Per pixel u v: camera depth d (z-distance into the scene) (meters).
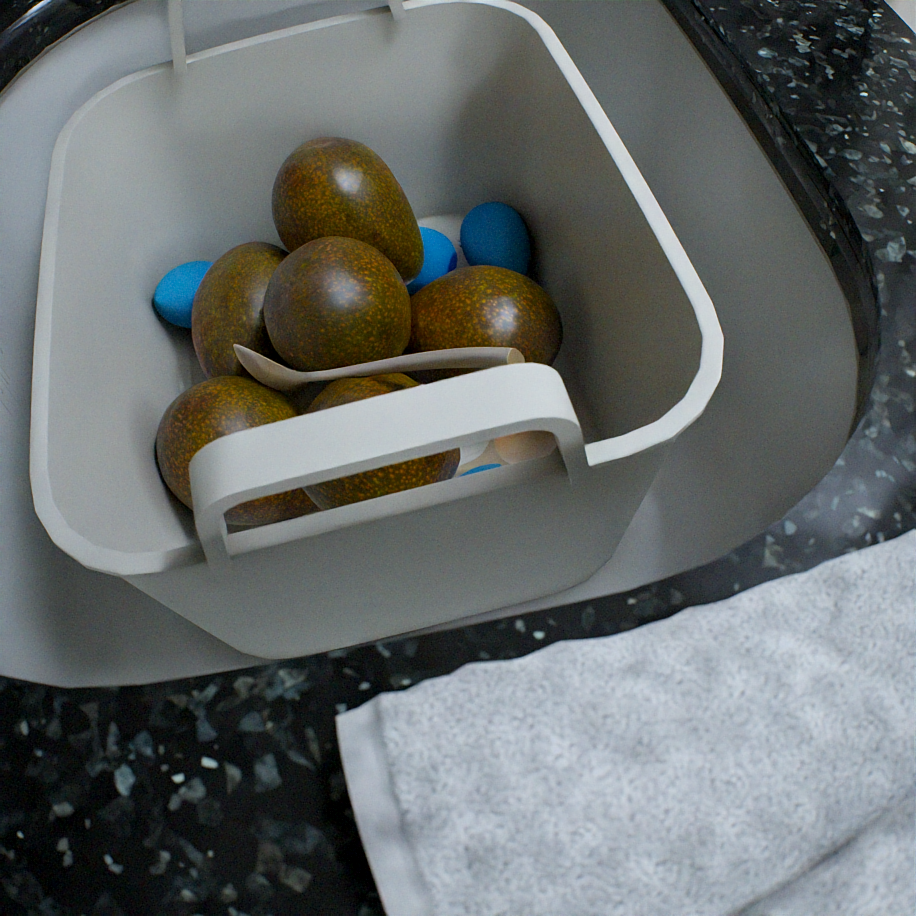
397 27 0.472
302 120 0.507
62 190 0.414
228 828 0.211
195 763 0.220
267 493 0.257
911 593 0.205
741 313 0.436
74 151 0.441
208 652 0.456
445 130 0.534
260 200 0.544
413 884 0.186
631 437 0.313
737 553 0.237
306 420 0.259
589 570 0.438
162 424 0.442
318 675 0.230
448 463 0.425
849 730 0.188
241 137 0.506
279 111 0.498
